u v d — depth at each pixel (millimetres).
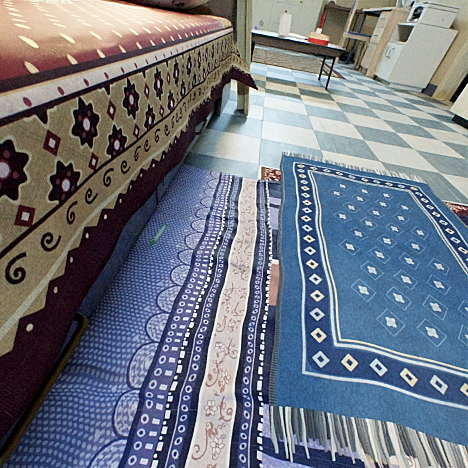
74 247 260
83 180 253
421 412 428
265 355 464
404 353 504
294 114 1699
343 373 457
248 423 383
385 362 483
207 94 730
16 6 304
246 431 375
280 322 516
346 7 4651
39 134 189
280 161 1109
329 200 905
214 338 476
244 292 564
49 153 202
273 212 805
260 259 644
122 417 367
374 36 3724
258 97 1902
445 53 3117
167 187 750
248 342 478
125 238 509
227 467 345
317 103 2040
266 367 448
